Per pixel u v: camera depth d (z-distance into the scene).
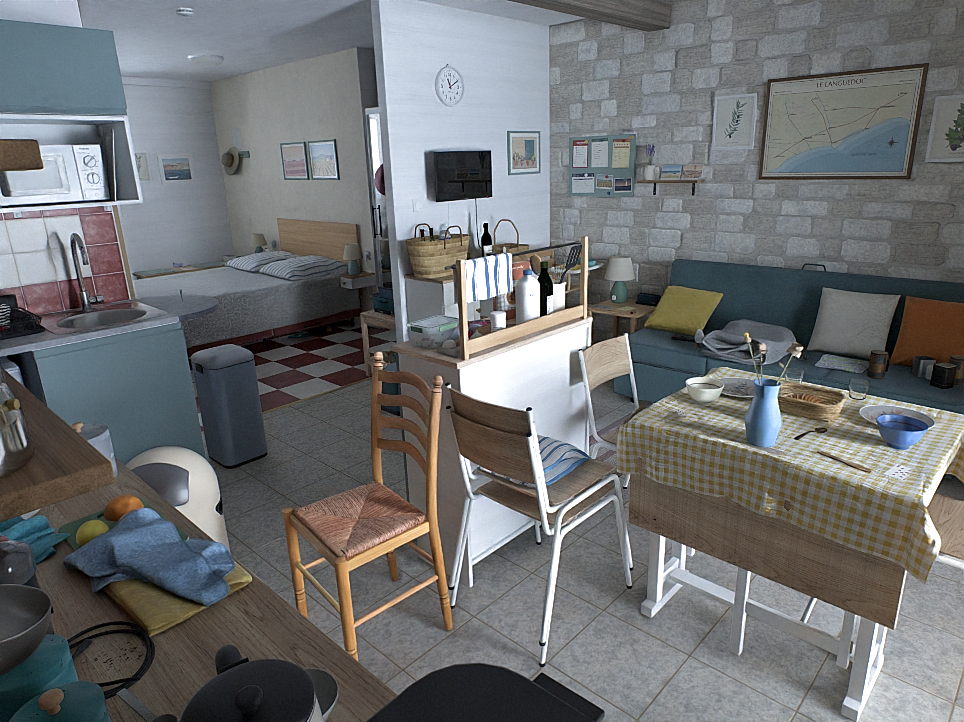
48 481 0.569
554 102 5.071
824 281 3.853
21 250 3.134
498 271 2.337
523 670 2.061
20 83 2.700
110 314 3.304
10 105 2.689
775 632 2.186
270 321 5.637
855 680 1.846
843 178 3.788
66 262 3.281
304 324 5.950
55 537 1.243
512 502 2.210
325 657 0.933
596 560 2.606
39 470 0.589
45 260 3.213
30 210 2.825
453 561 2.322
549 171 5.266
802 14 3.751
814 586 1.795
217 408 3.389
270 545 2.784
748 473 1.842
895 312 3.620
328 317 6.128
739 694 1.943
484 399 2.344
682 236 4.604
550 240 5.431
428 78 4.185
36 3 3.009
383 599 2.417
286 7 4.076
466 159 4.381
